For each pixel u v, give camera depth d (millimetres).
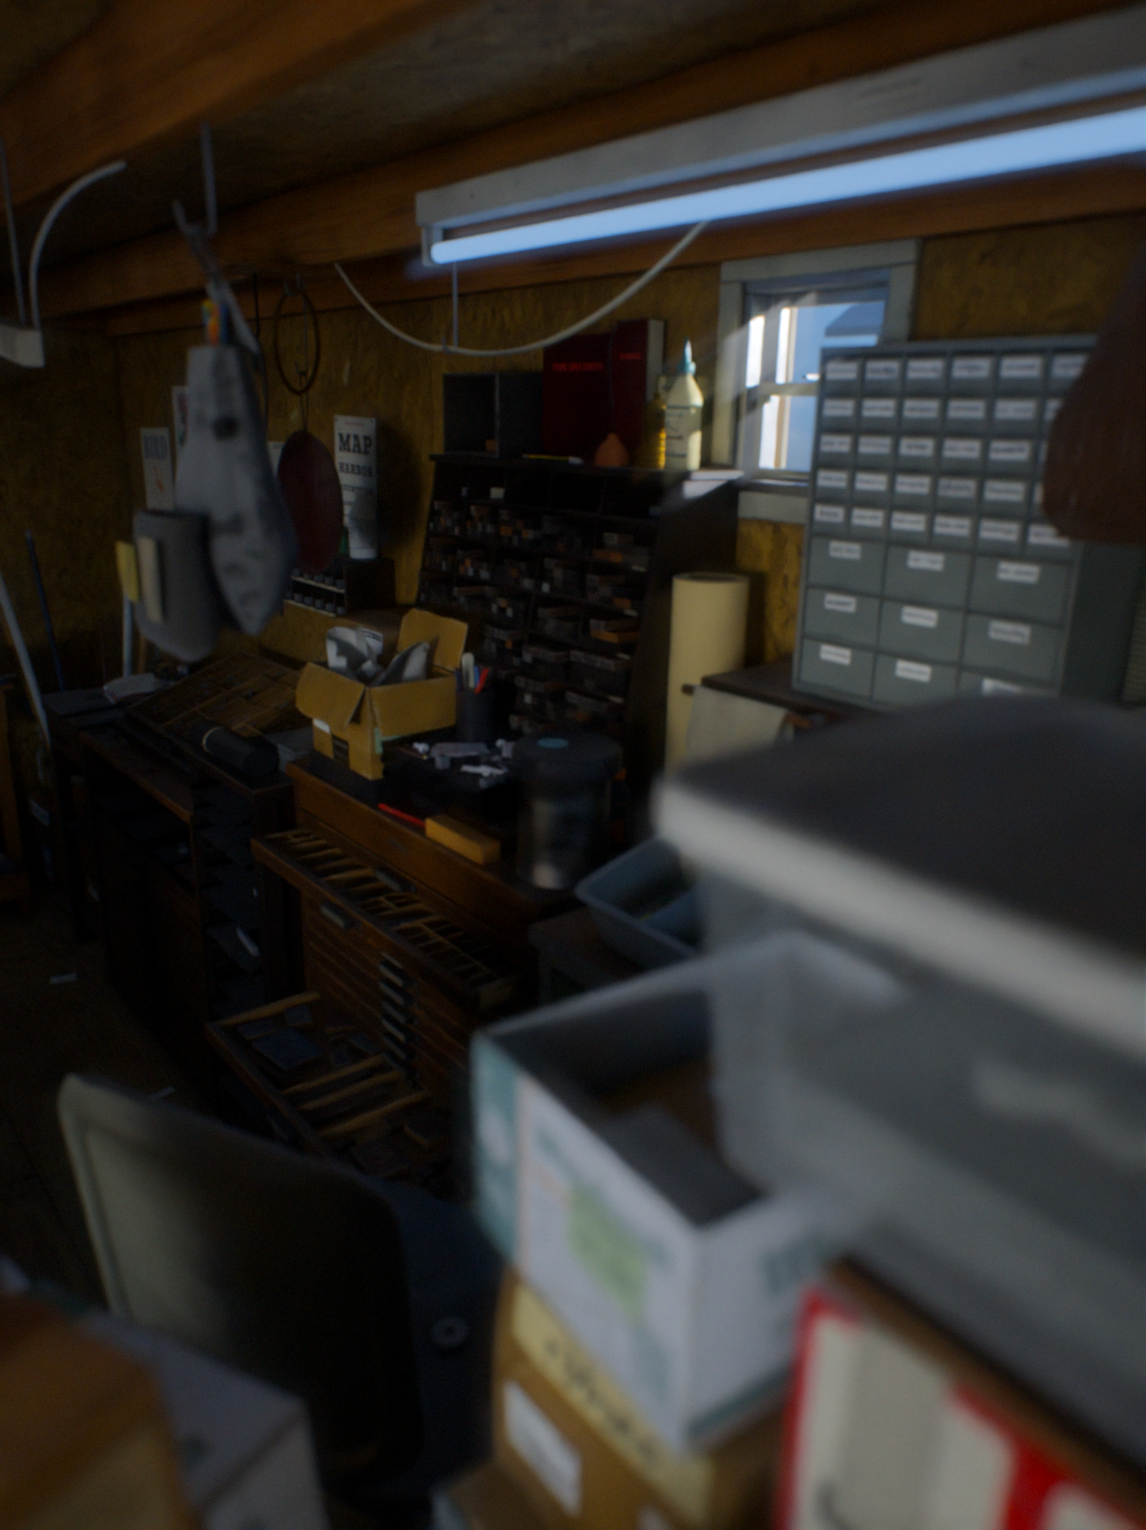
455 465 2389
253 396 1175
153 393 4067
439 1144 1995
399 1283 1007
